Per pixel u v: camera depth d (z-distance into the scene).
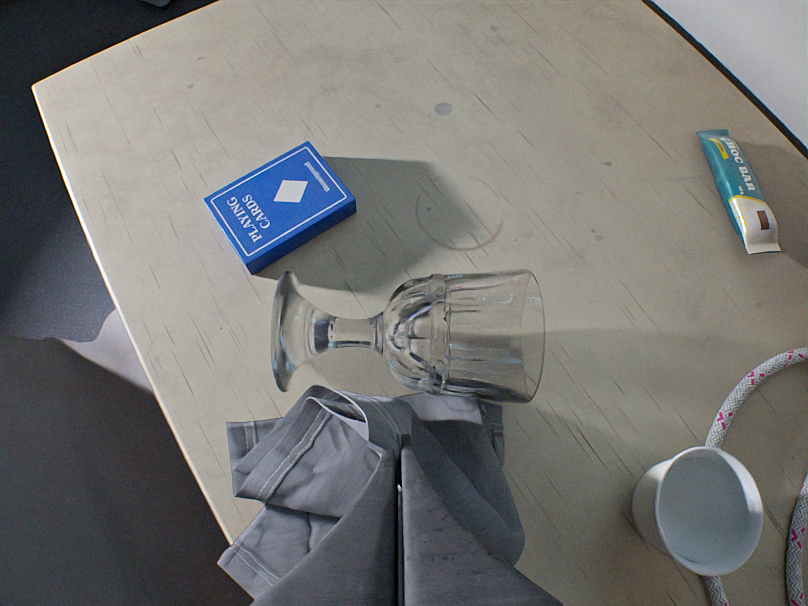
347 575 0.117
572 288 0.350
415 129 0.394
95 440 0.531
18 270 1.102
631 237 0.369
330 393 0.294
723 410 0.315
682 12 0.465
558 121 0.407
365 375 0.319
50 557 0.370
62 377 0.544
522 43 0.440
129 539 0.472
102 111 0.386
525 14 0.456
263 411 0.307
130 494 0.518
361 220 0.360
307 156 0.355
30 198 1.176
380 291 0.341
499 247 0.359
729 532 0.255
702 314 0.349
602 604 0.275
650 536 0.256
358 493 0.278
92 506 0.461
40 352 0.529
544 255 0.359
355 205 0.351
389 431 0.179
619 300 0.349
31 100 1.294
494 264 0.354
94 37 1.394
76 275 1.107
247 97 0.398
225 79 0.404
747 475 0.250
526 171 0.385
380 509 0.141
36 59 1.355
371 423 0.178
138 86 0.398
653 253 0.365
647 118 0.416
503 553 0.262
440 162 0.383
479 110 0.406
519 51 0.436
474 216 0.367
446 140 0.392
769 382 0.333
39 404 0.484
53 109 0.386
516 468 0.303
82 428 0.526
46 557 0.366
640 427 0.316
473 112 0.404
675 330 0.343
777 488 0.305
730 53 0.444
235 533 0.280
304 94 0.402
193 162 0.371
